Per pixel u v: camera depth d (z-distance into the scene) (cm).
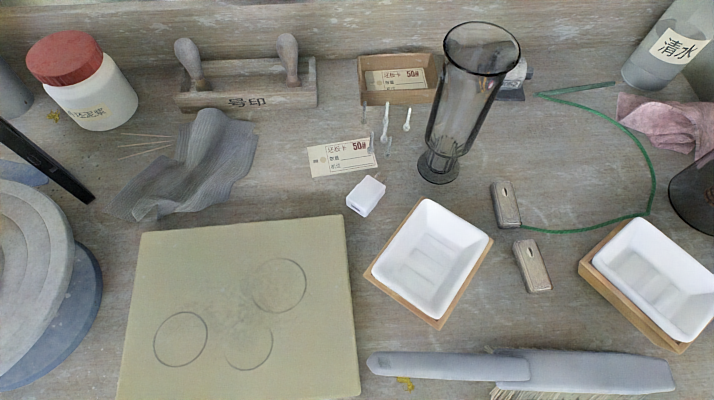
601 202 49.8
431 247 44.4
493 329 42.5
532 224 48.3
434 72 56.1
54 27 52.6
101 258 45.8
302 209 49.0
